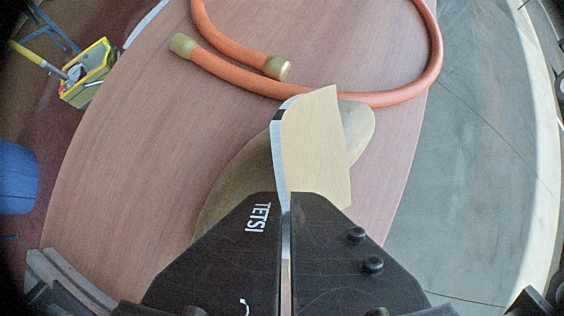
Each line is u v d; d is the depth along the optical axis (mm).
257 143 146
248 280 53
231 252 63
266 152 140
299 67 213
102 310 121
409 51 235
